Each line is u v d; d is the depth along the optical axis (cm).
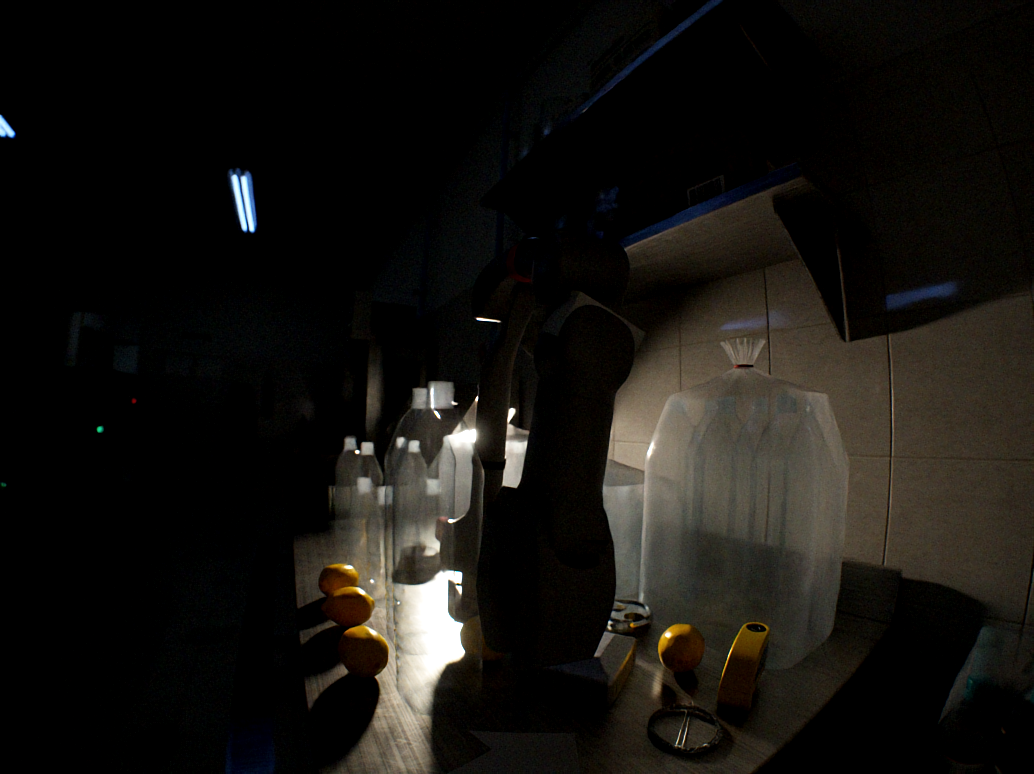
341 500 111.9
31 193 233.4
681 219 56.7
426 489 124.9
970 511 39.6
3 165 186.3
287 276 481.8
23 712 68.6
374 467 145.0
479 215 188.7
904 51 44.8
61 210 273.8
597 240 36.1
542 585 26.5
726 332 77.5
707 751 28.5
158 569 209.9
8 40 99.1
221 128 220.1
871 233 53.5
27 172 205.2
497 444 58.5
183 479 406.0
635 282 84.0
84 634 122.5
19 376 306.1
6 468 94.3
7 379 297.5
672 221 58.2
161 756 79.4
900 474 48.7
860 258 55.2
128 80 158.2
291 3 140.0
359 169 290.1
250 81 184.6
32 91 136.8
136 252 385.0
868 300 54.3
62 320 336.9
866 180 53.5
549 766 28.0
